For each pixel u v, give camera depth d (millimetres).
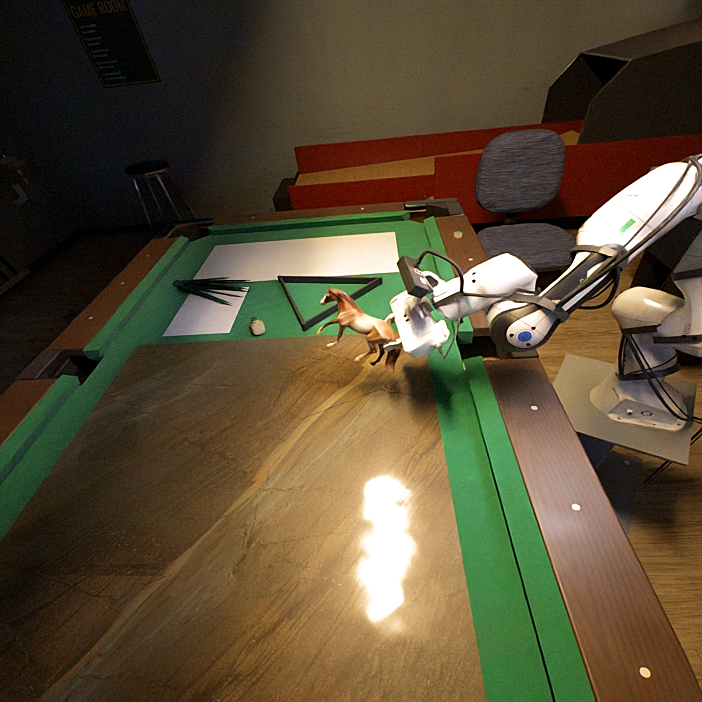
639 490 1443
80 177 3576
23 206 3396
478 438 845
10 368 2409
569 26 2683
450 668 549
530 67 2866
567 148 2510
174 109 3138
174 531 748
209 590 660
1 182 3192
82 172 3540
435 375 1005
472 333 1074
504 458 761
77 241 3960
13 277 3102
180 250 1705
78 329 1267
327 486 792
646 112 2352
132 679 575
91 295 3039
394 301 898
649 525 1345
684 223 1670
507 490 711
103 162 3468
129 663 591
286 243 1708
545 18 2656
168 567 696
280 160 3419
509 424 820
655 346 928
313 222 1782
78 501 818
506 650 559
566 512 666
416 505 742
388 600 623
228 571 681
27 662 603
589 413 1085
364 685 544
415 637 582
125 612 646
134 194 3686
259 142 3311
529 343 697
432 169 2946
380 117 3143
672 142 2465
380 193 2896
